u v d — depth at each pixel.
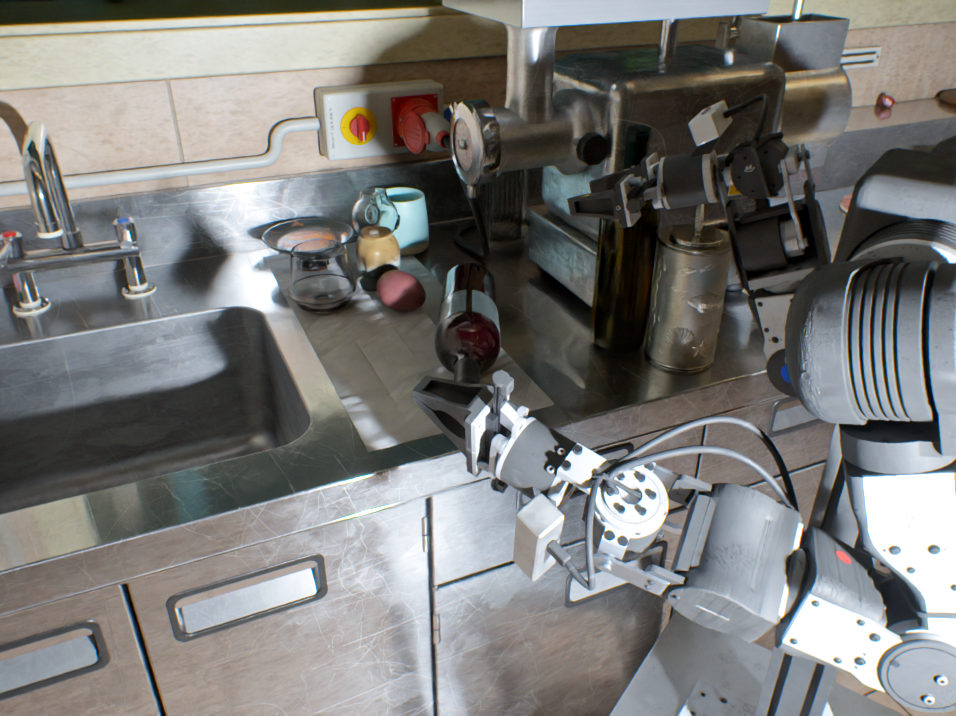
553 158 1.073
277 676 0.952
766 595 0.542
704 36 1.563
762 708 0.856
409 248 1.346
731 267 1.198
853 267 0.488
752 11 0.995
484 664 1.108
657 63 1.070
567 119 1.056
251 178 1.341
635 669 1.277
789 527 0.571
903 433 0.494
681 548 0.571
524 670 1.154
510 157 1.040
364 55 1.312
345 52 1.298
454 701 1.119
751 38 1.170
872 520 0.507
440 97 1.348
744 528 0.564
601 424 0.952
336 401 0.964
